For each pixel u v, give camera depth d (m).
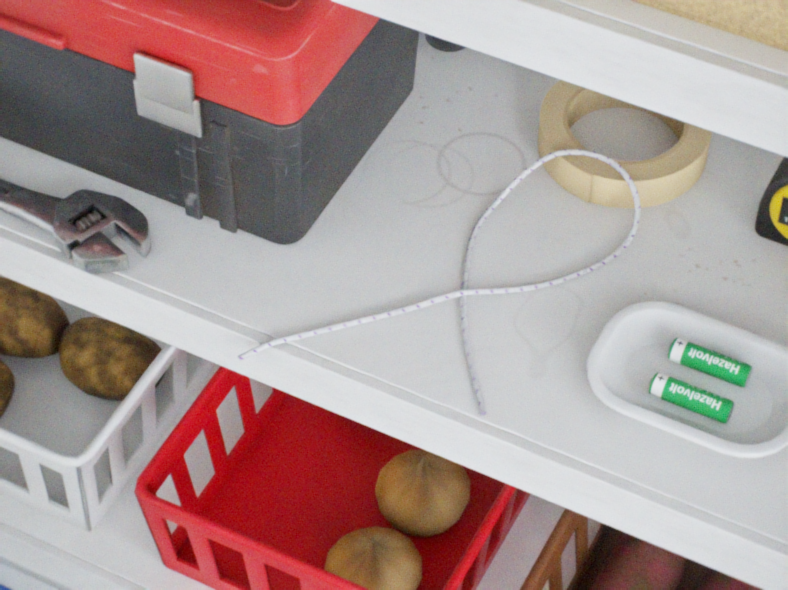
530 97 1.356
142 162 1.267
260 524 1.567
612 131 1.334
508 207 1.288
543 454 1.159
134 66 1.197
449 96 1.356
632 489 1.143
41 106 1.275
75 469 1.483
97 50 1.204
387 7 0.963
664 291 1.241
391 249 1.263
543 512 1.581
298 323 1.223
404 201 1.291
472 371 1.194
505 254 1.261
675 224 1.278
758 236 1.272
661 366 1.196
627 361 1.199
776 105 0.889
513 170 1.310
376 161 1.315
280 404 1.646
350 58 1.215
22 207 1.272
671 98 0.916
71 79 1.237
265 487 1.591
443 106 1.350
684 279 1.247
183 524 1.465
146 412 1.566
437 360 1.204
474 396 1.186
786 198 1.230
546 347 1.211
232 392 1.659
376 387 1.191
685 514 1.132
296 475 1.599
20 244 1.267
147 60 1.178
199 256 1.259
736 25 0.898
